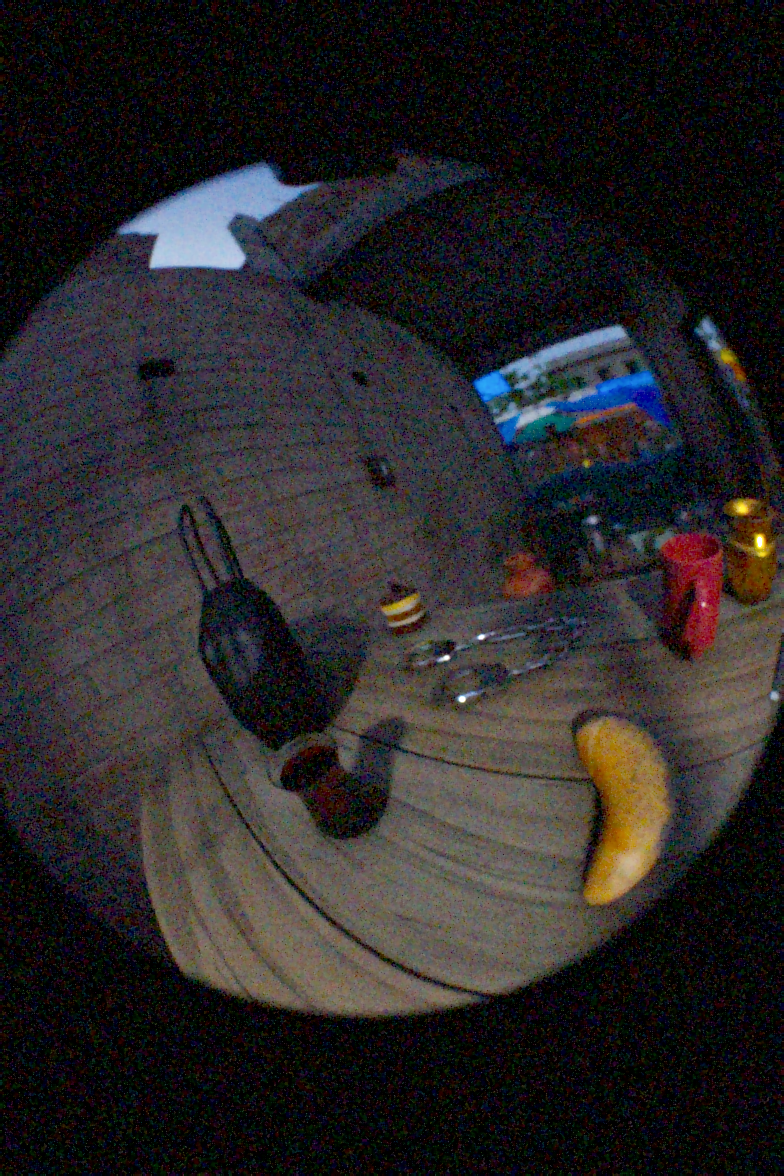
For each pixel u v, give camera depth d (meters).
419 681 0.358
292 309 0.876
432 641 0.431
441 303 1.500
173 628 0.488
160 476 0.495
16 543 0.205
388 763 0.233
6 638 0.165
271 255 0.847
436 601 1.160
